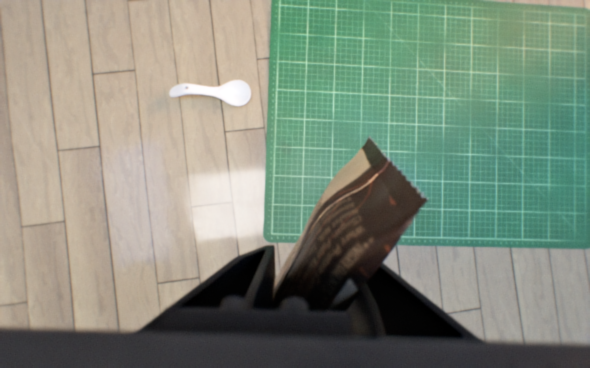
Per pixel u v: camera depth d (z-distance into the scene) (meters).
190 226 0.435
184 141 0.438
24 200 0.422
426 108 0.459
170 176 0.435
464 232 0.456
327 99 0.450
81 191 0.427
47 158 0.426
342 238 0.062
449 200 0.456
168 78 0.440
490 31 0.469
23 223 0.421
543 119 0.469
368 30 0.457
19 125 0.425
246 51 0.448
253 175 0.442
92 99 0.432
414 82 0.459
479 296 0.457
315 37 0.452
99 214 0.428
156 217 0.432
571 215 0.467
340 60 0.453
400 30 0.460
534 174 0.466
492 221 0.459
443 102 0.461
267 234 0.438
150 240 0.431
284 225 0.440
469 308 0.456
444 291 0.454
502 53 0.469
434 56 0.462
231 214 0.439
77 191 0.427
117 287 0.426
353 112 0.452
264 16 0.451
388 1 0.460
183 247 0.433
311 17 0.452
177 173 0.436
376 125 0.453
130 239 0.429
